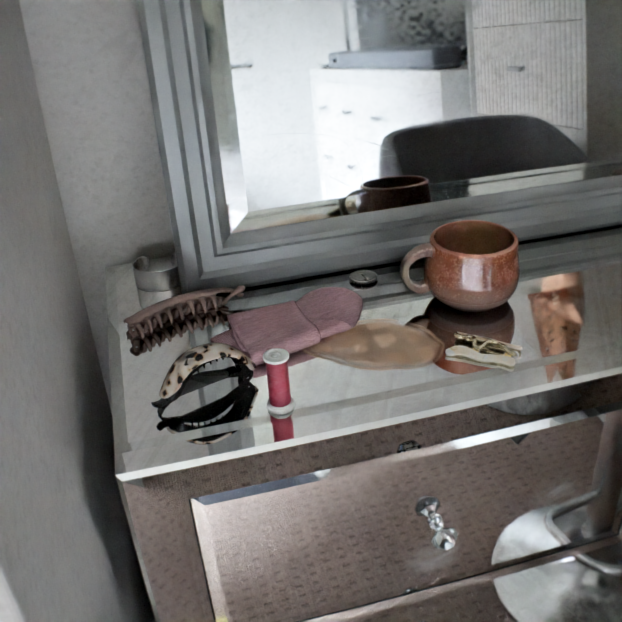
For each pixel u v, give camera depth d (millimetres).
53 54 797
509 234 773
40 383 531
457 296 749
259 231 829
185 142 763
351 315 776
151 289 852
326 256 850
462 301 751
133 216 910
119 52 814
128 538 931
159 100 735
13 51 667
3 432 393
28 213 612
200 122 758
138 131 862
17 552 370
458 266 736
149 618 985
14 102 629
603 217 919
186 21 715
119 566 780
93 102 833
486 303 749
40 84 808
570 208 909
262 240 827
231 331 764
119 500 916
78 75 814
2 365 420
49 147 843
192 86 743
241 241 824
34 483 445
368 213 853
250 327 760
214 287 830
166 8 707
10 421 414
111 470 892
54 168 857
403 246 867
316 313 785
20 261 537
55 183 845
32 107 745
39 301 592
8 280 481
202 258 818
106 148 862
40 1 767
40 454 482
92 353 929
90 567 590
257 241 826
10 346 451
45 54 794
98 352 988
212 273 826
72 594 491
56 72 807
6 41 633
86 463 689
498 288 742
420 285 776
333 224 845
